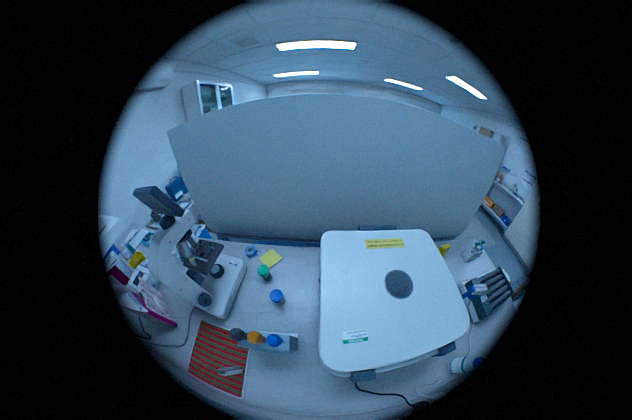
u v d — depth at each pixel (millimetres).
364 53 1411
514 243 1152
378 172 495
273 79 2981
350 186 540
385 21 536
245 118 386
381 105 348
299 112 381
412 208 587
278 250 611
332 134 422
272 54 1442
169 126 973
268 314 392
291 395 188
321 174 515
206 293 321
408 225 654
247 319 368
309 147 453
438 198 540
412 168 469
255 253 580
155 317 203
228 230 746
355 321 196
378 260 293
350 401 171
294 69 2348
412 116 352
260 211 640
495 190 1963
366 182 524
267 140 439
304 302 434
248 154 470
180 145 421
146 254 482
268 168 506
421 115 343
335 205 600
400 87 3026
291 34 928
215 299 362
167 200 199
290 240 786
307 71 2521
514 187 1335
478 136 324
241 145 447
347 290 243
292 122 401
